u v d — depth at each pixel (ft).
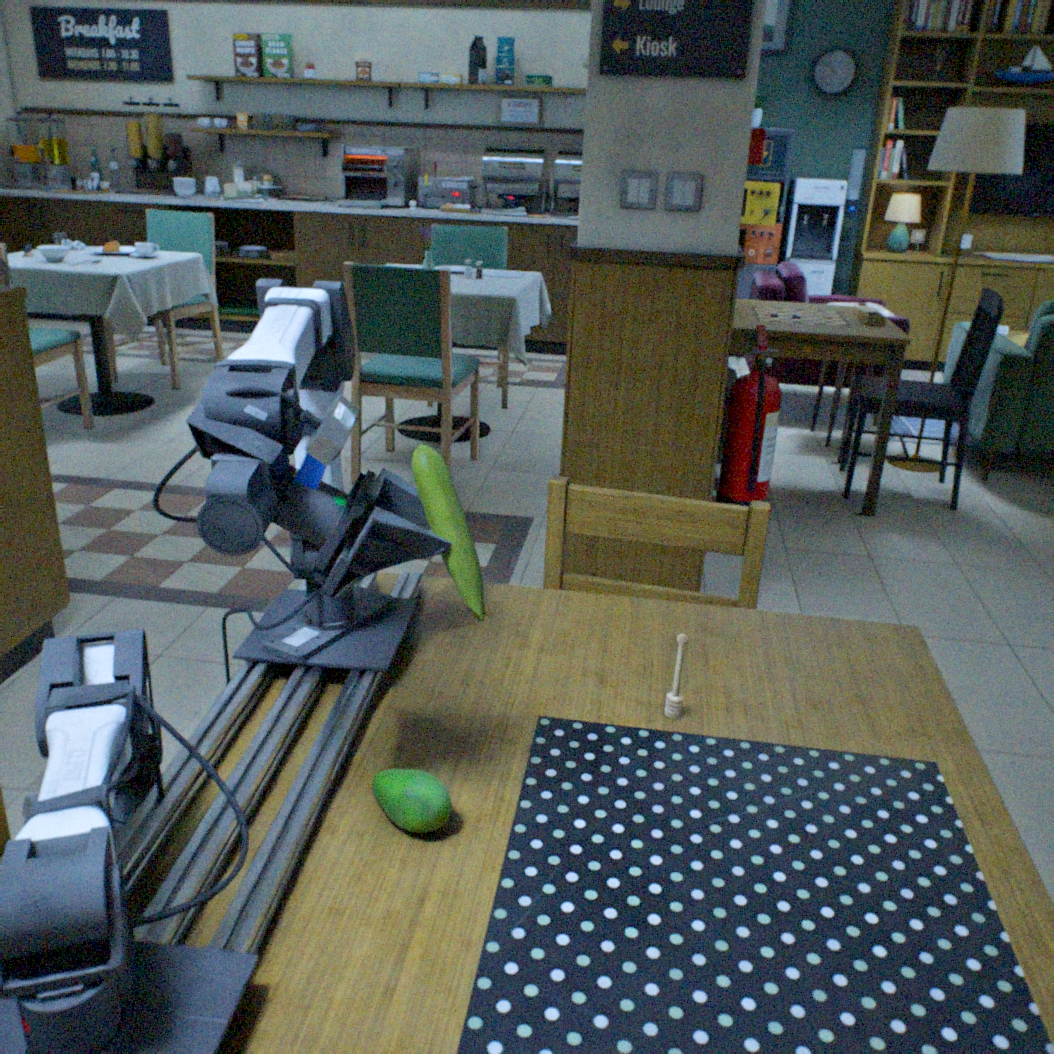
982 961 2.778
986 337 12.983
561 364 21.157
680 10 7.332
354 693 3.818
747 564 5.701
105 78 23.196
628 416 8.560
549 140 22.232
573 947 2.770
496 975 2.668
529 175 21.118
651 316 8.211
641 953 2.759
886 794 3.479
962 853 3.202
